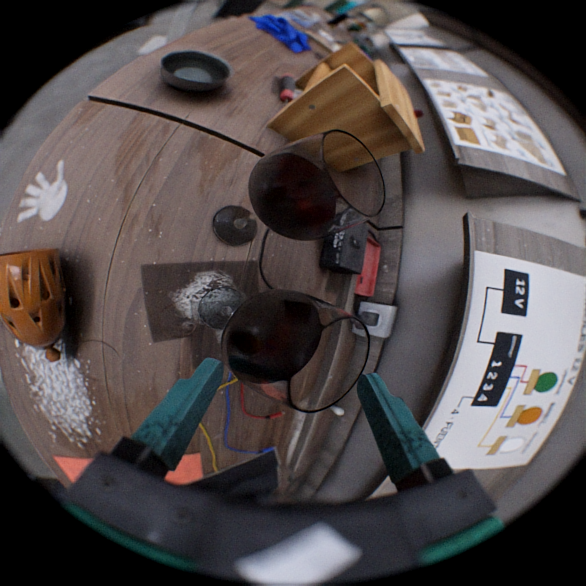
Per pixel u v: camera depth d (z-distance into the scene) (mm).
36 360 86
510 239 180
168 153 172
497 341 176
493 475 102
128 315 174
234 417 271
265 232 283
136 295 180
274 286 304
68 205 108
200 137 192
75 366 123
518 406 134
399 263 448
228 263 253
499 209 267
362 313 420
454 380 193
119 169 139
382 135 230
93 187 124
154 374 193
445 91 212
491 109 166
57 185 90
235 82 188
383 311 406
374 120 201
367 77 210
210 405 244
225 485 238
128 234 166
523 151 151
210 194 222
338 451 415
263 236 282
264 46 180
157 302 197
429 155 402
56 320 90
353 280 388
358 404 429
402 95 197
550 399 104
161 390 197
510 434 123
